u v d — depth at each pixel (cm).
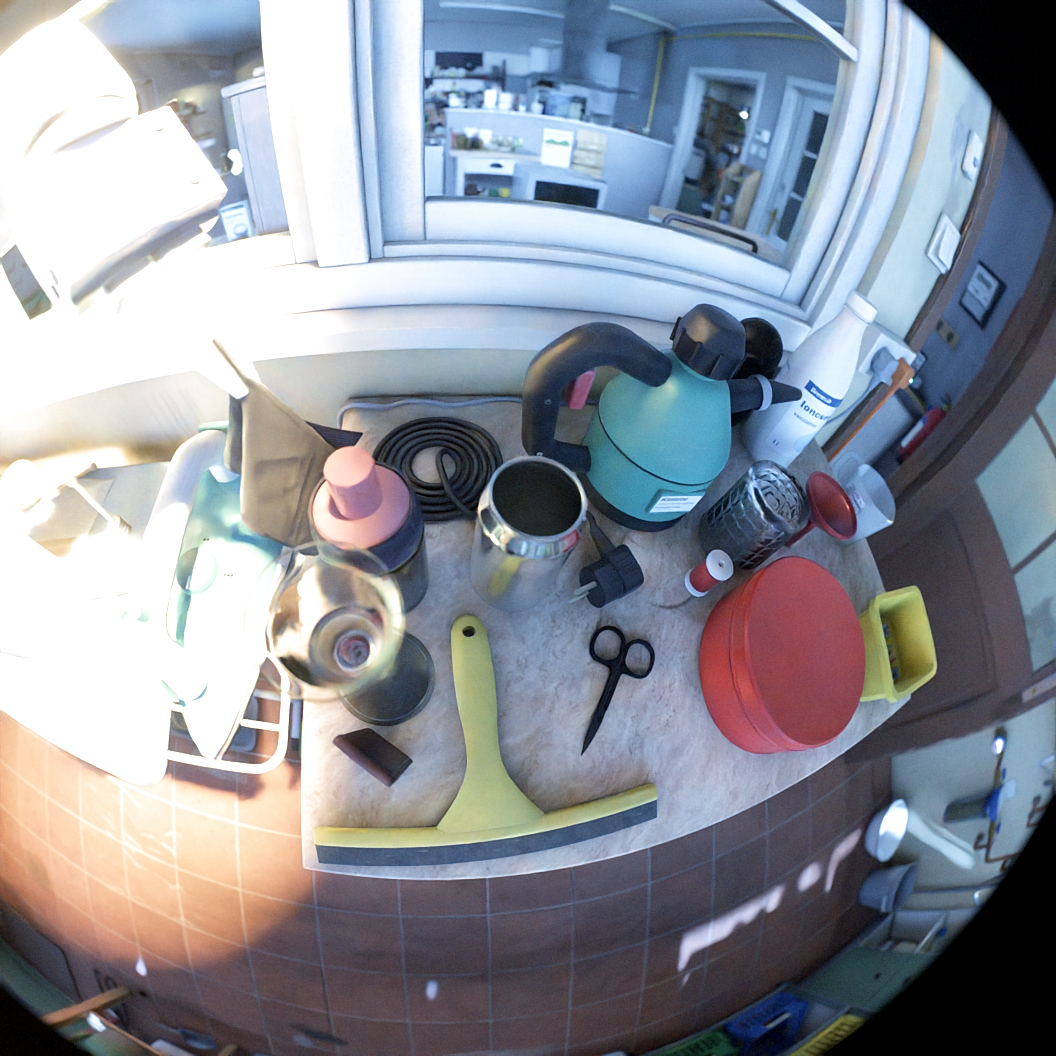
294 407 44.5
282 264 32.7
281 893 64.8
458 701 24.9
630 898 64.6
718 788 20.6
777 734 17.7
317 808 20.8
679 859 70.2
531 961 53.7
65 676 24.0
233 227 119.2
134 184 8.9
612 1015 33.0
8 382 32.7
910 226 14.6
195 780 82.2
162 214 10.4
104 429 43.3
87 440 44.6
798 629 21.7
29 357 30.9
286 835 77.0
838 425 46.3
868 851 42.9
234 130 266.5
